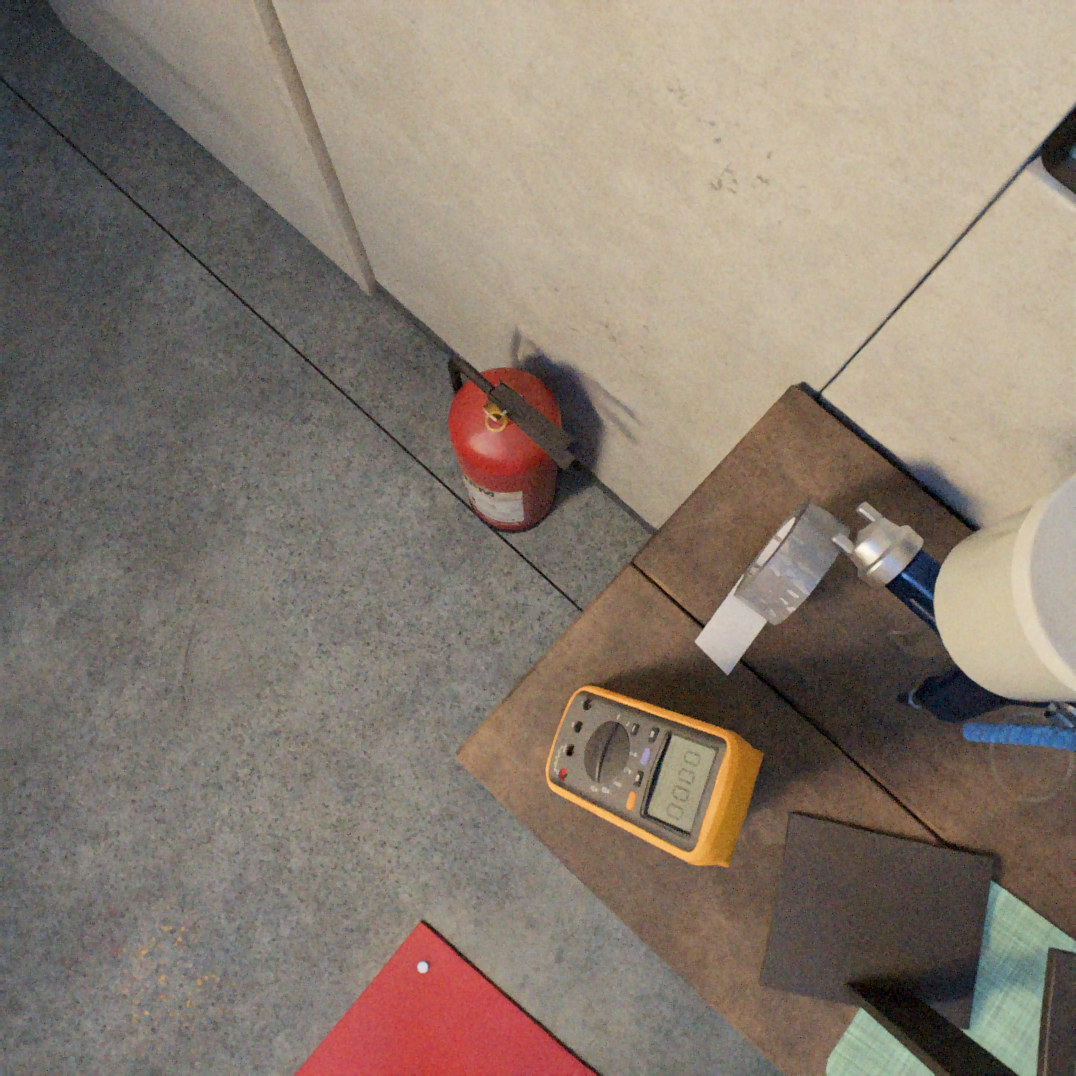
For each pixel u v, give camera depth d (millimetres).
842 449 781
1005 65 421
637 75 641
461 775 1548
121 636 1602
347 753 1557
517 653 1593
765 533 765
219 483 1663
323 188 1389
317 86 1129
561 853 709
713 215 707
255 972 1480
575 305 1060
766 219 661
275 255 1764
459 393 1238
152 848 1523
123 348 1722
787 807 716
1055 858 706
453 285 1359
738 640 744
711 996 686
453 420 1228
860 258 617
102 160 1812
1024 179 465
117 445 1680
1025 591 355
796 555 661
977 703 567
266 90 1224
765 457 780
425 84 902
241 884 1511
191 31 1260
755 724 730
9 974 1478
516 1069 1435
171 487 1662
